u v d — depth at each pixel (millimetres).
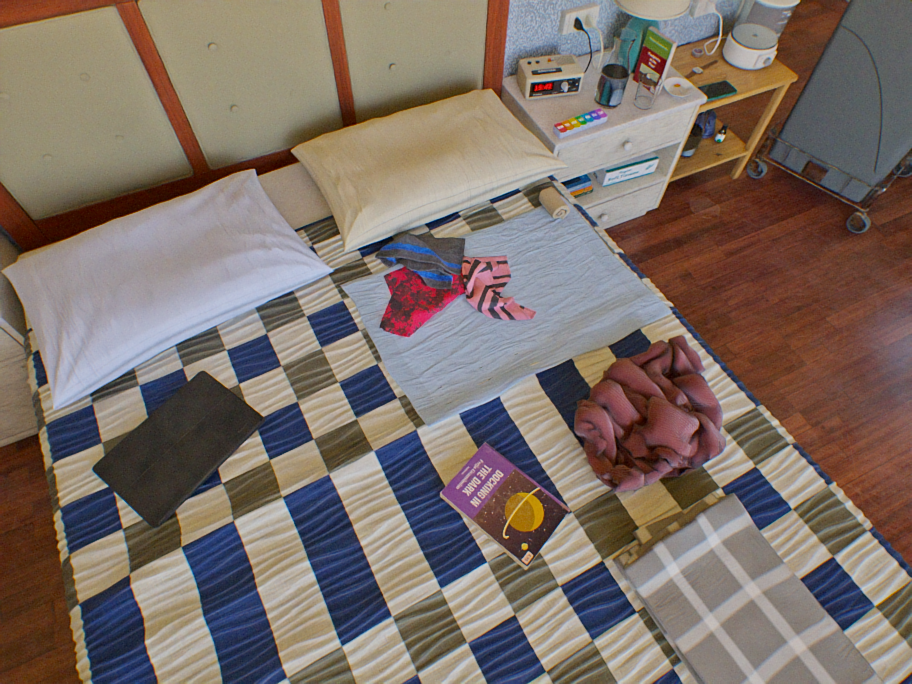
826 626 1027
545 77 1851
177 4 1364
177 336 1331
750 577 1088
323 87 1689
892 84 1986
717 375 1370
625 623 1080
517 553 1124
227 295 1350
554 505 1177
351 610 1081
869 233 2398
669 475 1217
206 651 1047
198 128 1623
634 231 2390
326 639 1049
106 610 1068
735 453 1263
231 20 1439
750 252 2335
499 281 1504
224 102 1598
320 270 1443
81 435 1271
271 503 1171
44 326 1271
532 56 1984
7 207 1559
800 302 2201
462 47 1785
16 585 1632
